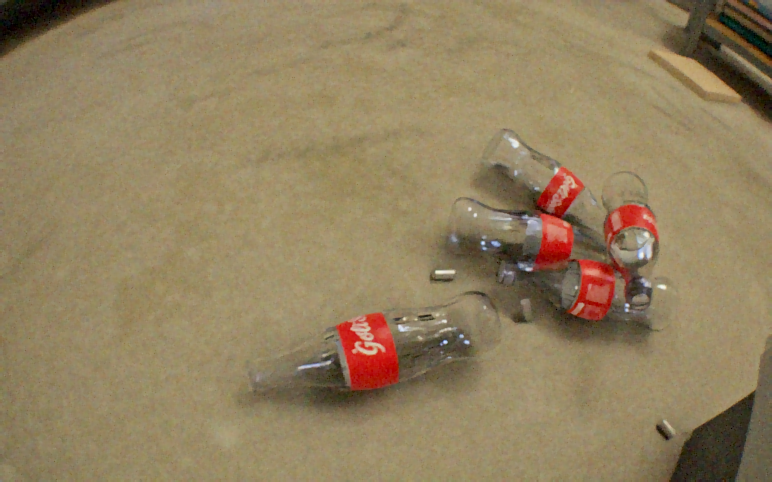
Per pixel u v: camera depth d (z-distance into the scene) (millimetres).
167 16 783
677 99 785
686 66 950
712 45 1592
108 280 326
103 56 638
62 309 299
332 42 681
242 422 268
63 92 545
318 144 475
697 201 510
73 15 881
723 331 358
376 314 286
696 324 361
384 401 292
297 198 414
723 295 393
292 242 377
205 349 300
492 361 320
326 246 378
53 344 276
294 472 251
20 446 212
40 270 320
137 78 570
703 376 320
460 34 778
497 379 310
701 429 268
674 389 310
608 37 1011
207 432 259
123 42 682
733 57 1660
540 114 587
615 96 697
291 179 431
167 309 317
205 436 257
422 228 405
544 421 289
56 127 475
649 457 268
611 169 519
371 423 280
